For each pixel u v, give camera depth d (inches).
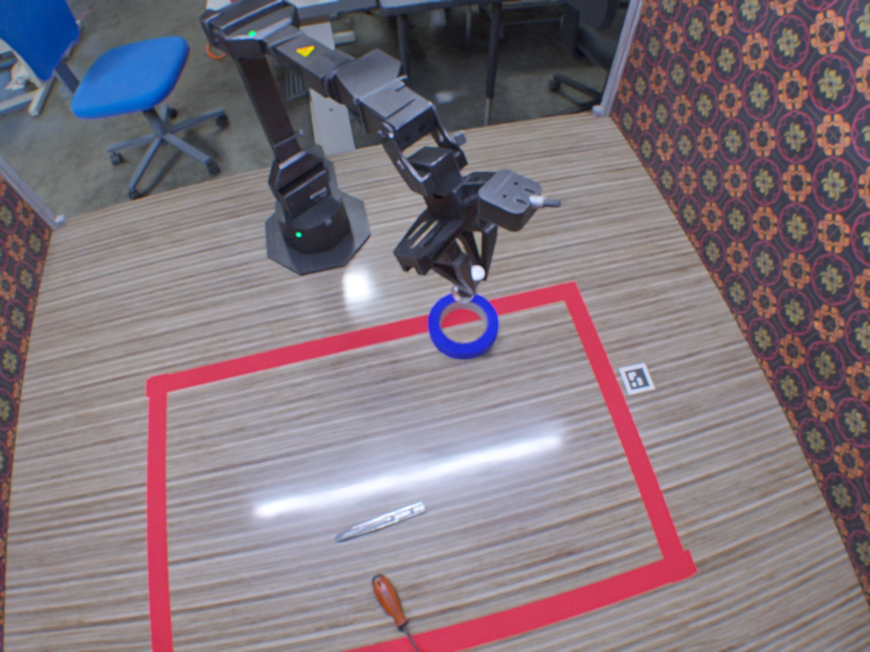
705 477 27.73
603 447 28.79
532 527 26.71
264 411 30.10
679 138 34.08
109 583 25.04
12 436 28.78
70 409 30.12
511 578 25.45
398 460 28.62
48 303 34.20
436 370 31.31
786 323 27.85
